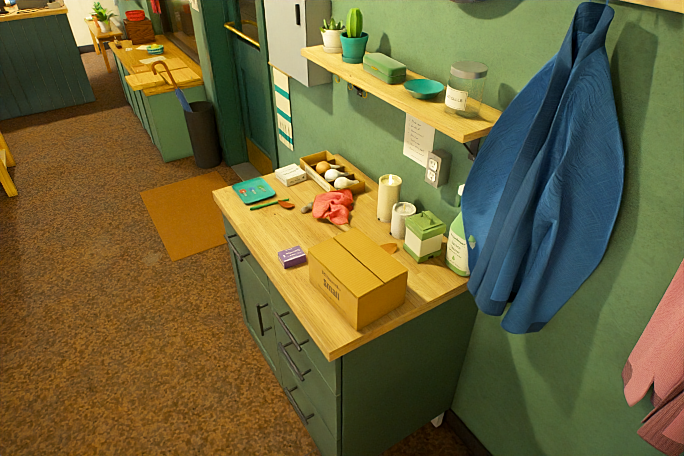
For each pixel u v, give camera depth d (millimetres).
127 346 2207
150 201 3209
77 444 1814
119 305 2423
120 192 3312
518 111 1000
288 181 1724
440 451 1798
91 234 2915
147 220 3036
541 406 1361
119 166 3618
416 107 1144
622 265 982
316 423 1585
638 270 953
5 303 2430
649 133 844
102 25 5184
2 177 3172
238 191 1703
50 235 2907
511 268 1092
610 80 836
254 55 2818
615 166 903
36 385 2029
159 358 2152
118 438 1836
